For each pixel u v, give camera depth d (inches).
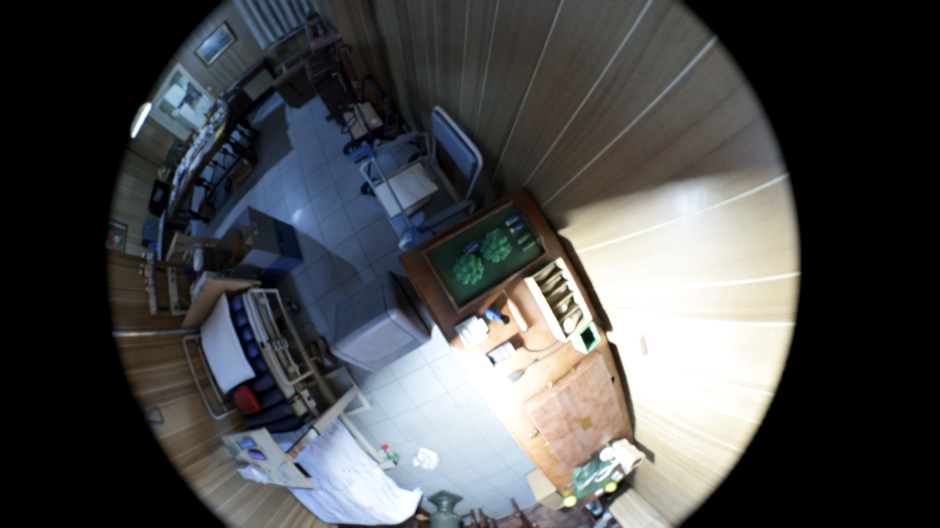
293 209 62.22
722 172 3.56
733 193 3.22
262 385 28.48
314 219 61.81
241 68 39.44
